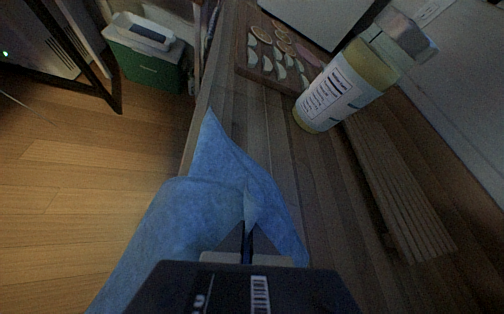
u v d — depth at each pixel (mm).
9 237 560
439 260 241
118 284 81
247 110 205
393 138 382
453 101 304
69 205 666
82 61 627
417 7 388
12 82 782
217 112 179
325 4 423
